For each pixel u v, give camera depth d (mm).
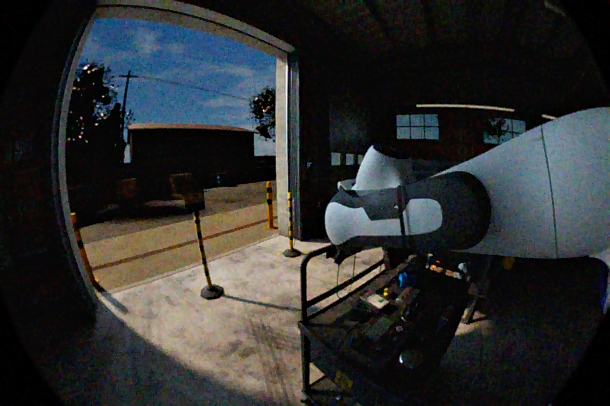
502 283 1239
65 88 671
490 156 106
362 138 5782
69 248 926
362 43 4053
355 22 3208
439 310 625
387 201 183
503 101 3633
